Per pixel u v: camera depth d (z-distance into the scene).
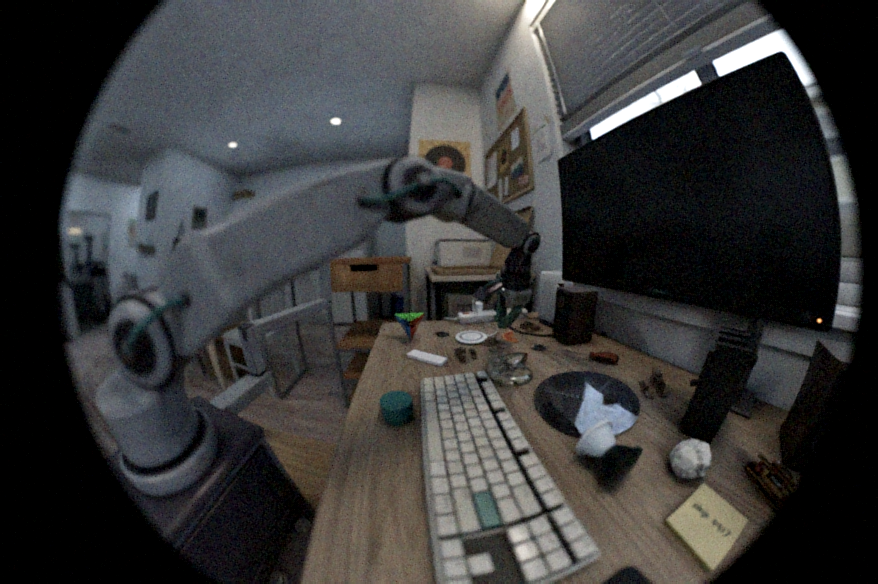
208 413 0.105
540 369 0.423
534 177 0.975
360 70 1.253
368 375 0.396
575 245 0.451
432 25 0.876
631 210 0.291
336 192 0.153
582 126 0.625
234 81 0.716
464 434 0.221
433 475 0.156
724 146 0.101
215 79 0.551
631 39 0.273
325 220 0.150
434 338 0.625
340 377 1.088
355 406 0.291
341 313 2.699
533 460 0.166
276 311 2.487
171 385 0.052
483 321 0.775
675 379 0.262
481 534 0.089
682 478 0.076
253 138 1.691
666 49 0.192
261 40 0.508
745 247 0.101
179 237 1.289
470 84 1.617
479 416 0.259
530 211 1.004
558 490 0.127
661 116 0.182
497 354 0.513
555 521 0.086
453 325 0.748
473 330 0.694
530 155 0.966
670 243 0.221
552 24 0.545
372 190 0.174
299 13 0.458
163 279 0.054
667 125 0.178
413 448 0.217
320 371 1.487
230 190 2.328
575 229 0.447
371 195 0.174
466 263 1.337
